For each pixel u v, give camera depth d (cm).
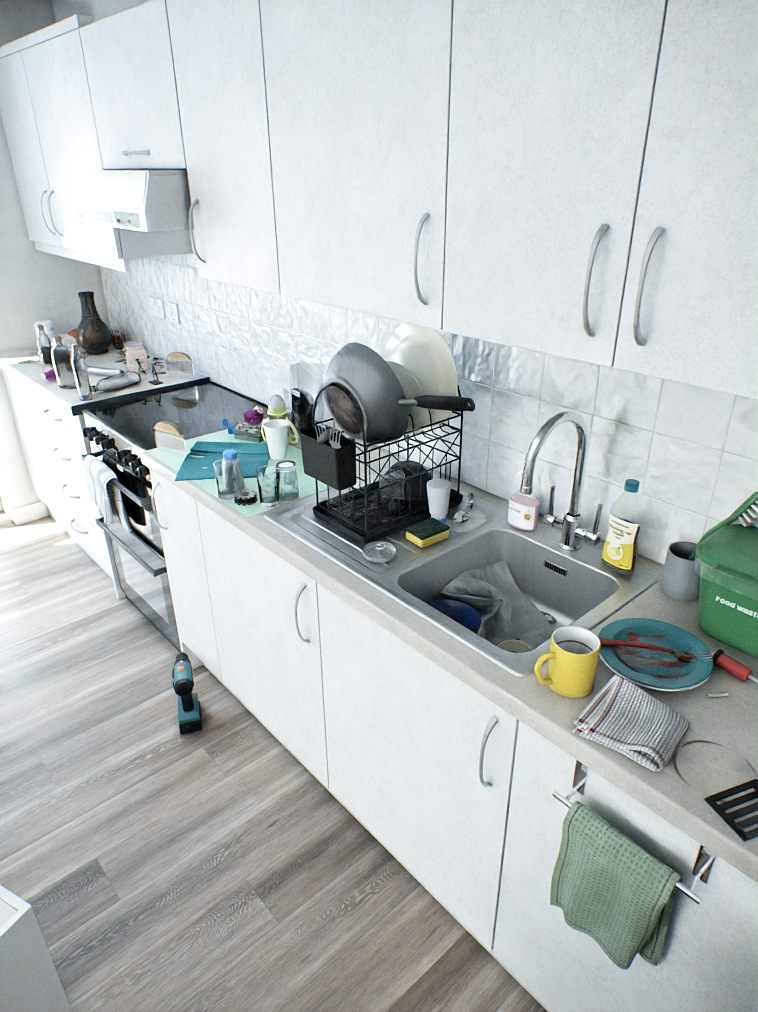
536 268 119.8
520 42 109.2
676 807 96.9
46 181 285.1
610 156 104.0
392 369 165.0
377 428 154.5
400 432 157.7
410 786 156.6
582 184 108.7
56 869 186.9
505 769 127.5
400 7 124.6
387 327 199.9
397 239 143.0
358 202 148.4
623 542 147.9
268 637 191.4
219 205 190.7
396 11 125.5
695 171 95.6
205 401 269.6
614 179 104.6
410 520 171.1
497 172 119.8
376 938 169.6
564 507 170.9
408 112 130.6
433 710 139.7
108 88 218.8
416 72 126.3
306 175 158.7
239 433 225.9
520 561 169.1
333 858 189.3
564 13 102.6
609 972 122.7
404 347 169.8
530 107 111.4
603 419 154.7
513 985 159.7
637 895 101.6
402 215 139.9
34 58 255.7
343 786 184.1
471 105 119.6
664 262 102.7
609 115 102.2
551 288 118.8
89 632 282.0
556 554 160.2
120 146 224.9
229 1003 156.7
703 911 101.6
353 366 151.0
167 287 299.8
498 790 131.2
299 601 170.2
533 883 131.9
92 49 218.9
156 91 197.3
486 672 122.5
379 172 141.0
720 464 137.6
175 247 266.7
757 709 113.8
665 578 142.9
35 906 177.6
